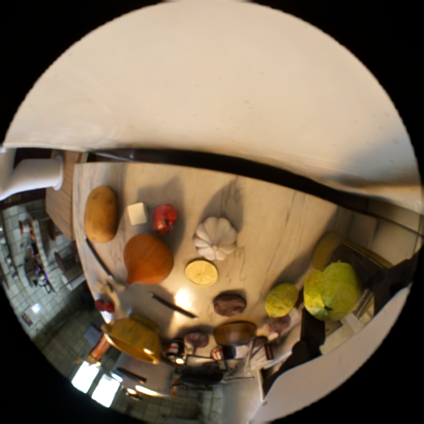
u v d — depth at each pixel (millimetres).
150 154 242
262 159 155
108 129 94
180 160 288
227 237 148
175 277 204
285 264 184
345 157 58
